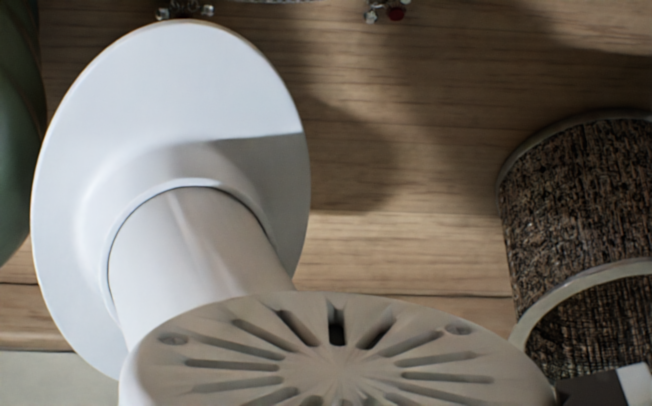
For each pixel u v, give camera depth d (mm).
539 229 486
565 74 482
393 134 498
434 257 550
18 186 405
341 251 543
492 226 538
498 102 490
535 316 472
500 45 470
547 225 483
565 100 491
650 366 567
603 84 487
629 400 233
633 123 493
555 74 482
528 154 502
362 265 550
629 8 461
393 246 543
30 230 426
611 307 534
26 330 533
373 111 489
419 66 475
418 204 526
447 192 523
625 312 532
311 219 529
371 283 559
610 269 457
